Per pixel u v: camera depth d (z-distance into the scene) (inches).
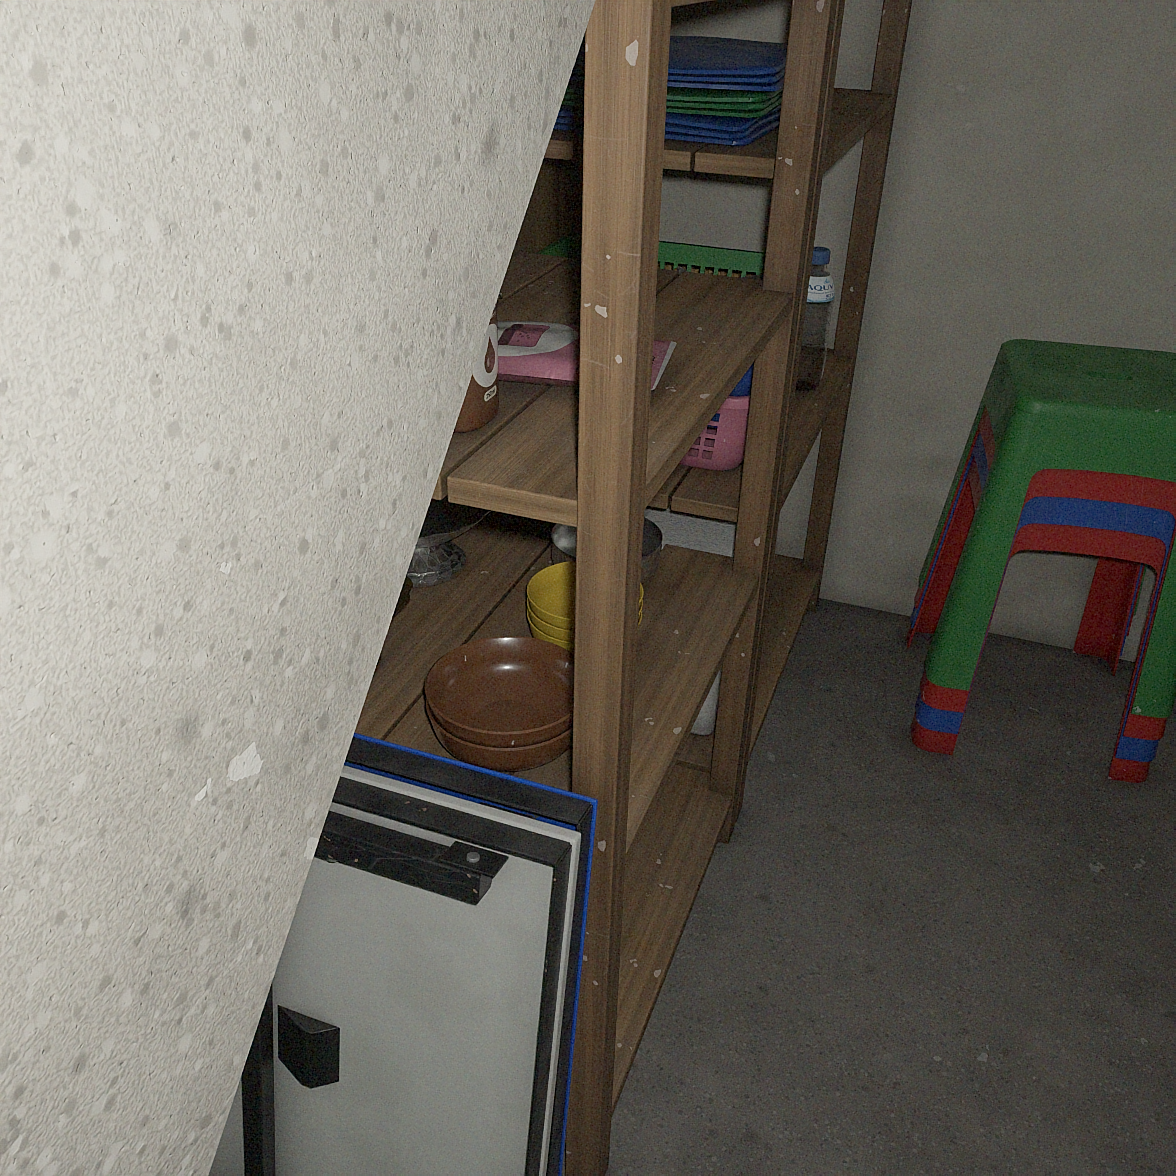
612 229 23.65
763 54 47.98
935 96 63.50
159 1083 10.74
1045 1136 45.72
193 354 9.05
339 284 10.87
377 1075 35.94
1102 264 64.68
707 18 65.77
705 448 54.46
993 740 68.29
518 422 31.77
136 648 9.12
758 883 57.56
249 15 8.86
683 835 55.52
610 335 24.89
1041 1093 47.42
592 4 15.45
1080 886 57.88
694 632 46.69
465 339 13.80
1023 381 58.86
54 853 8.70
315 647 11.86
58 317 7.65
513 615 47.53
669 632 46.65
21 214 7.19
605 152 22.89
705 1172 44.07
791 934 54.67
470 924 32.52
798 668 74.53
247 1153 37.97
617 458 26.39
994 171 64.31
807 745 67.46
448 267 12.97
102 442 8.29
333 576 11.91
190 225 8.71
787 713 70.19
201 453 9.40
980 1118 46.35
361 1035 35.61
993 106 62.70
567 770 38.84
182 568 9.48
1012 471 58.39
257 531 10.41
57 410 7.81
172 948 10.49
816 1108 46.58
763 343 39.91
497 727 39.17
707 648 45.67
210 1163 11.99
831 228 69.15
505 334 34.85
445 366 13.42
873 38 63.17
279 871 12.11
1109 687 73.43
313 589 11.58
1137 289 64.67
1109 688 73.33
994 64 61.68
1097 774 65.71
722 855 59.25
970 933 54.98
